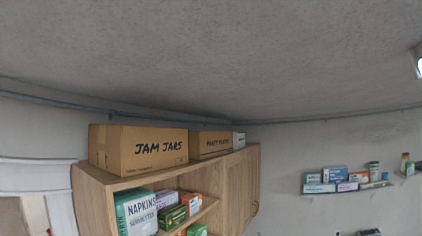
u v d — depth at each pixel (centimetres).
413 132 83.7
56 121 42.4
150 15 16.0
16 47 15.4
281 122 156.2
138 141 43.2
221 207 75.6
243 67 31.4
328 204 118.5
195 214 59.5
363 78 34.3
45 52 19.6
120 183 32.5
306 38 19.9
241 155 107.8
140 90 48.0
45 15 11.9
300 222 127.3
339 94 54.5
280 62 28.5
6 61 18.3
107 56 24.6
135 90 47.9
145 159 44.5
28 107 33.5
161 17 16.5
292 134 151.0
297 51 23.9
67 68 27.5
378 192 93.9
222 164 80.7
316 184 115.8
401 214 70.1
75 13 13.3
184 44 22.7
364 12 12.4
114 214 28.9
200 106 79.8
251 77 37.3
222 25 18.4
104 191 29.1
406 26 11.4
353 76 33.5
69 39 17.8
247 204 114.8
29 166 29.4
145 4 14.2
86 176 34.7
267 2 14.2
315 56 25.0
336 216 110.8
